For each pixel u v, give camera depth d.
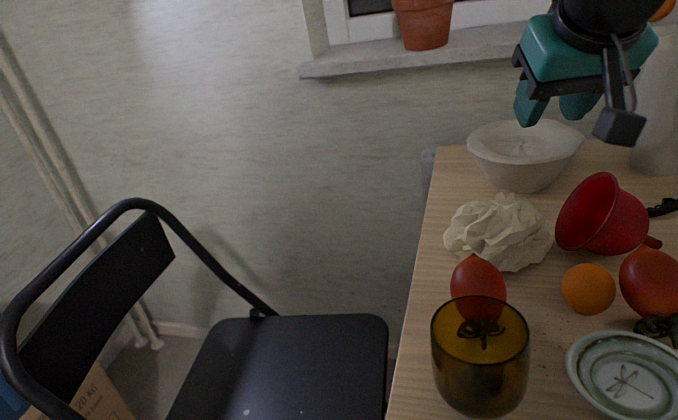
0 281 1.206
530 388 0.400
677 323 0.399
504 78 0.846
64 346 0.631
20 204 1.259
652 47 0.368
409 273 1.171
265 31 0.922
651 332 0.427
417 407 0.404
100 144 1.217
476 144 0.671
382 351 0.815
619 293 0.475
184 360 1.499
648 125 0.615
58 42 1.073
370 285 1.233
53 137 1.250
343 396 0.750
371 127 0.975
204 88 1.034
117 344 1.574
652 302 0.407
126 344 1.615
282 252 1.254
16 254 1.248
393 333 1.313
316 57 0.946
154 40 1.001
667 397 0.362
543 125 0.696
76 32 1.044
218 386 0.813
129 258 0.782
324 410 0.734
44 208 1.328
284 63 0.948
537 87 0.393
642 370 0.386
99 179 1.293
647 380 0.378
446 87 0.885
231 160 1.127
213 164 1.149
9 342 0.541
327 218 1.145
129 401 1.393
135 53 1.033
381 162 1.015
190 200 1.241
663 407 0.356
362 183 1.059
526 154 0.652
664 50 0.566
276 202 1.162
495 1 0.886
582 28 0.355
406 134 0.962
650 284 0.408
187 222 1.292
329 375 0.791
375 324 0.874
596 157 0.719
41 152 1.296
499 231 0.498
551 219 0.603
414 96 0.912
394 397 0.417
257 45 0.943
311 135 1.026
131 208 0.790
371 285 1.232
